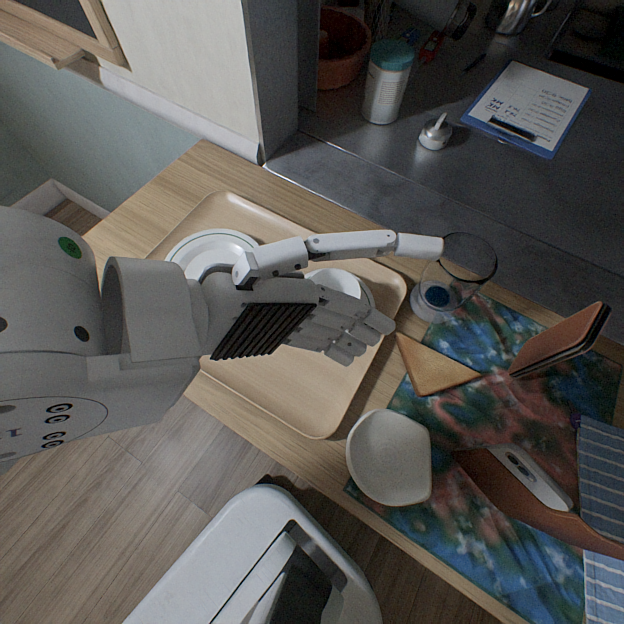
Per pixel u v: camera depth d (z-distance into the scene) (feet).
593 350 1.765
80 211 5.796
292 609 1.980
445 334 1.767
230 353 0.815
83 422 0.502
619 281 1.970
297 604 2.055
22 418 0.419
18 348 0.397
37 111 3.766
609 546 1.011
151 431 4.264
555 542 1.371
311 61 2.253
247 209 2.054
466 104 2.690
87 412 0.478
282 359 1.655
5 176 5.039
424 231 2.074
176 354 0.534
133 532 3.783
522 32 3.228
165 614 2.555
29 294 0.441
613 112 2.717
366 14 2.737
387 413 1.469
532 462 1.043
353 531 3.881
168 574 2.671
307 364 1.649
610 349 1.775
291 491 4.035
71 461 4.073
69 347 0.443
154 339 0.527
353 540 3.842
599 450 1.529
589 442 1.539
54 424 0.468
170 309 0.569
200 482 4.032
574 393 1.655
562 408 1.619
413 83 2.788
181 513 3.882
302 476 1.437
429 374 1.624
